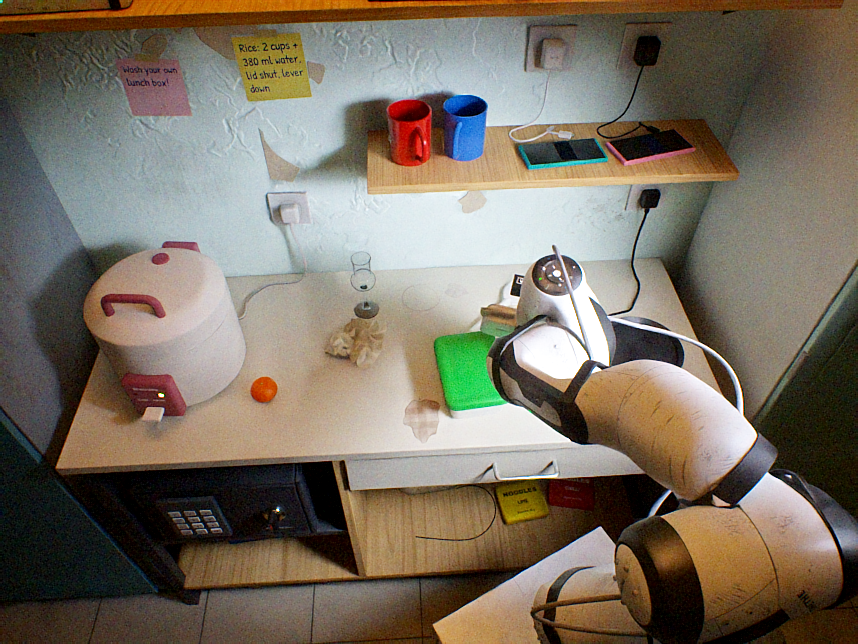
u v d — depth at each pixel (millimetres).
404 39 1111
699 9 844
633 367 686
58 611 1751
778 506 548
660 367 664
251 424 1217
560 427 742
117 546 1497
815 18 1011
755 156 1206
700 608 508
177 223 1378
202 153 1254
